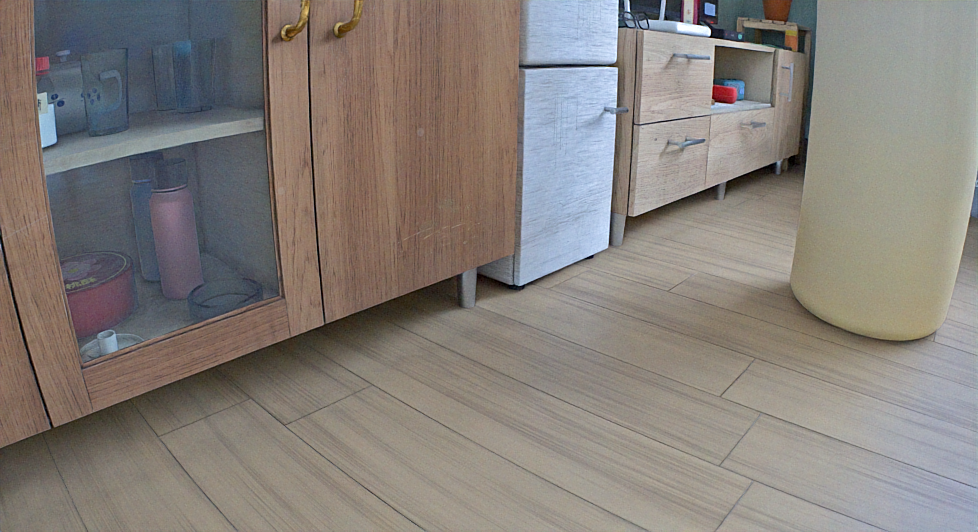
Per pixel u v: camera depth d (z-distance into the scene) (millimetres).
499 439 787
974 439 717
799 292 1138
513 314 1134
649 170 1400
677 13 1828
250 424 792
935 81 824
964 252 1535
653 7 1712
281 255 770
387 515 649
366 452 753
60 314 562
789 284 1281
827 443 752
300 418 815
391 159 865
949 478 648
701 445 767
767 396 870
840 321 1045
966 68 806
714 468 721
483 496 684
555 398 878
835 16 932
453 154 951
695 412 839
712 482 697
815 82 1049
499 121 1008
